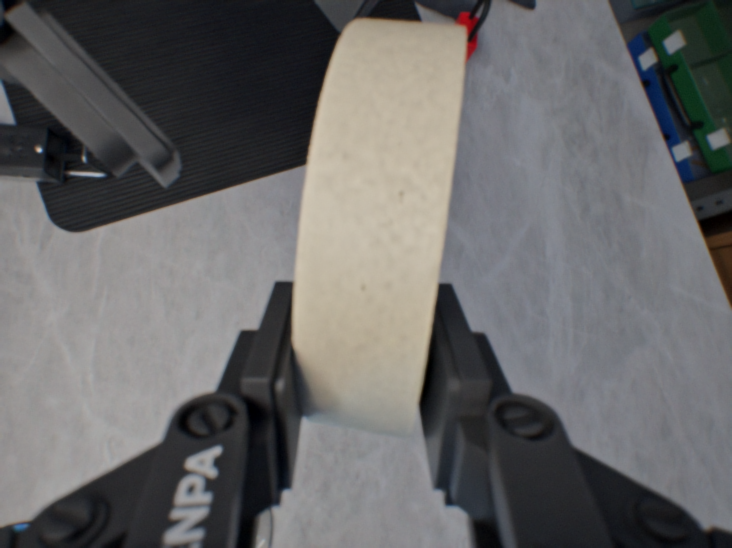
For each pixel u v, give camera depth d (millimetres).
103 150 106
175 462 65
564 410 477
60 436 385
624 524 64
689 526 64
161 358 408
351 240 81
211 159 438
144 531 56
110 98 98
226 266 430
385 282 81
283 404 82
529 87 523
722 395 517
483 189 494
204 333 418
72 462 384
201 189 433
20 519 371
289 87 464
